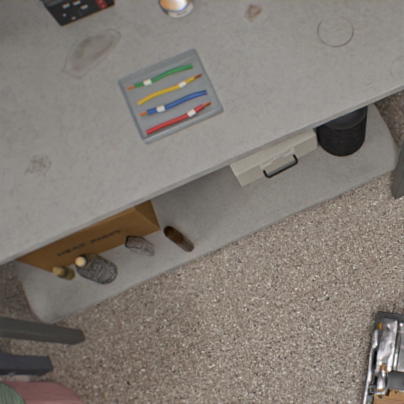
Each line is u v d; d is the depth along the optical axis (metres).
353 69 0.968
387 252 1.781
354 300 1.749
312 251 1.781
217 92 0.958
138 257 1.571
